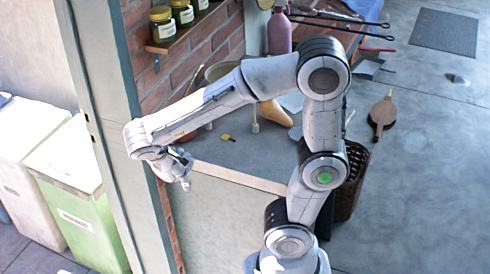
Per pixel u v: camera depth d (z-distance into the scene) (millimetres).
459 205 2470
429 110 3111
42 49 2183
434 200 2513
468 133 2914
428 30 3957
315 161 1122
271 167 1434
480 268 2151
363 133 2967
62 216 2068
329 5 2520
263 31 2058
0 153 1969
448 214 2430
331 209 2221
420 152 2805
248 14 1888
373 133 2961
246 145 1514
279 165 1438
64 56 2139
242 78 1024
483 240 2277
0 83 2520
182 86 1579
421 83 3353
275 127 1573
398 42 3812
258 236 1571
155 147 1132
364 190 2605
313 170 1131
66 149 1963
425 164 2728
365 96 3259
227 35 1771
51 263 2321
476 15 4201
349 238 2365
